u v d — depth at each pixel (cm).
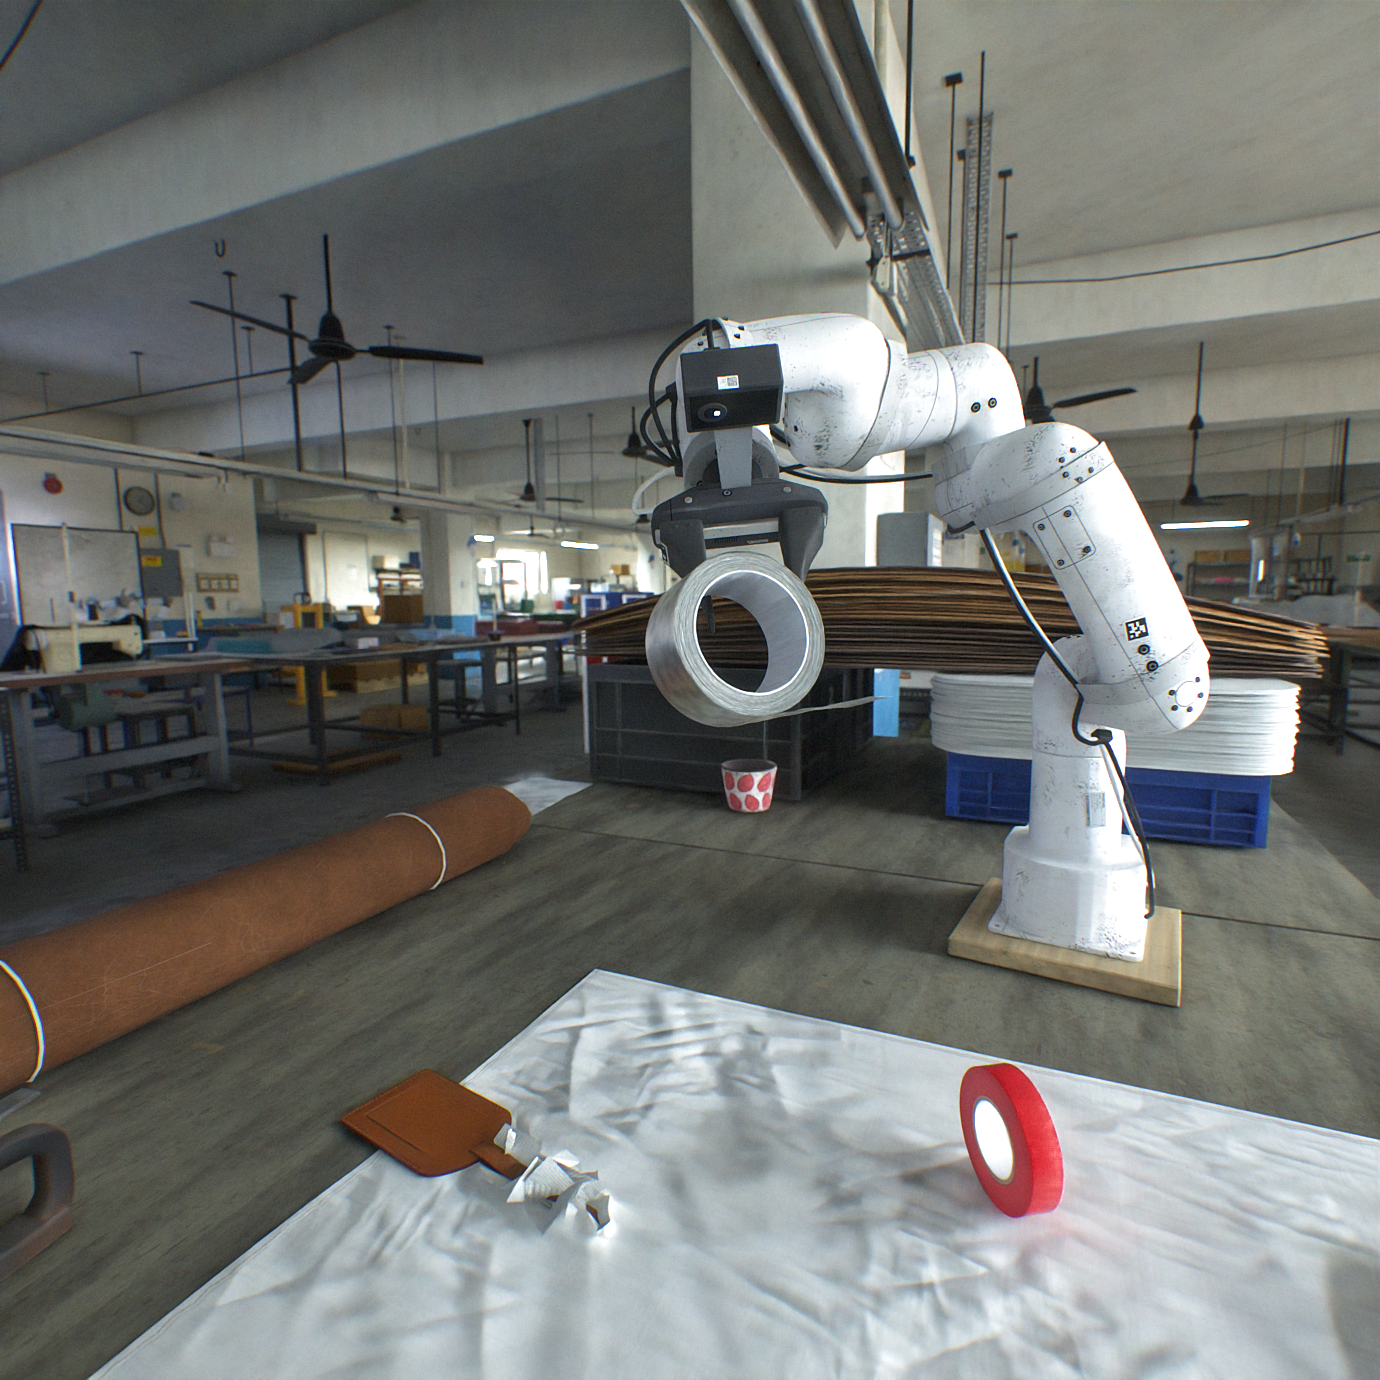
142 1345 35.6
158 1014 62.1
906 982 68.5
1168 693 60.1
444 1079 54.7
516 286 487.7
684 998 65.8
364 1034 61.0
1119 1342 35.3
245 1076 55.8
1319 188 377.5
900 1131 49.3
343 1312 37.1
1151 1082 54.2
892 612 120.9
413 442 969.8
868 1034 60.3
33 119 314.9
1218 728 98.7
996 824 115.3
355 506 1412.4
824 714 141.6
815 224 199.1
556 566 1995.3
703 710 47.8
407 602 1082.4
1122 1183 44.8
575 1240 41.1
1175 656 59.4
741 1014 63.3
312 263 451.9
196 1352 35.2
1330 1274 38.7
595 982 68.7
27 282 365.6
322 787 458.2
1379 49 281.0
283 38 270.8
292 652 502.8
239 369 657.6
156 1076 55.9
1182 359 652.2
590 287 490.3
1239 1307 37.0
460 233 416.3
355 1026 62.2
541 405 613.2
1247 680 108.3
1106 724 66.7
